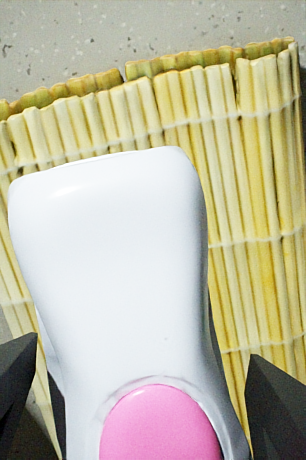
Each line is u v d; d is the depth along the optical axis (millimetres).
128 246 150
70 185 148
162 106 274
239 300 323
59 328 154
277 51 277
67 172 149
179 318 153
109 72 268
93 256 150
